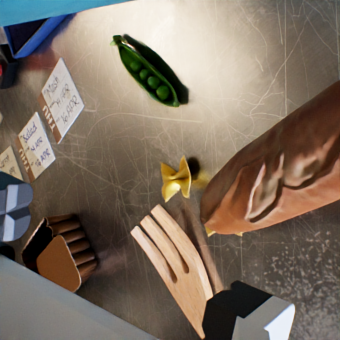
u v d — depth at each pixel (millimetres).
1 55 701
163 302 589
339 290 419
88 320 125
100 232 650
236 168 419
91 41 579
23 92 710
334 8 371
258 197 408
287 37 403
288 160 377
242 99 447
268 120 432
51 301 129
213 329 157
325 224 415
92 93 598
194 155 503
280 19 404
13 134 757
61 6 397
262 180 401
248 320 152
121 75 555
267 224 425
